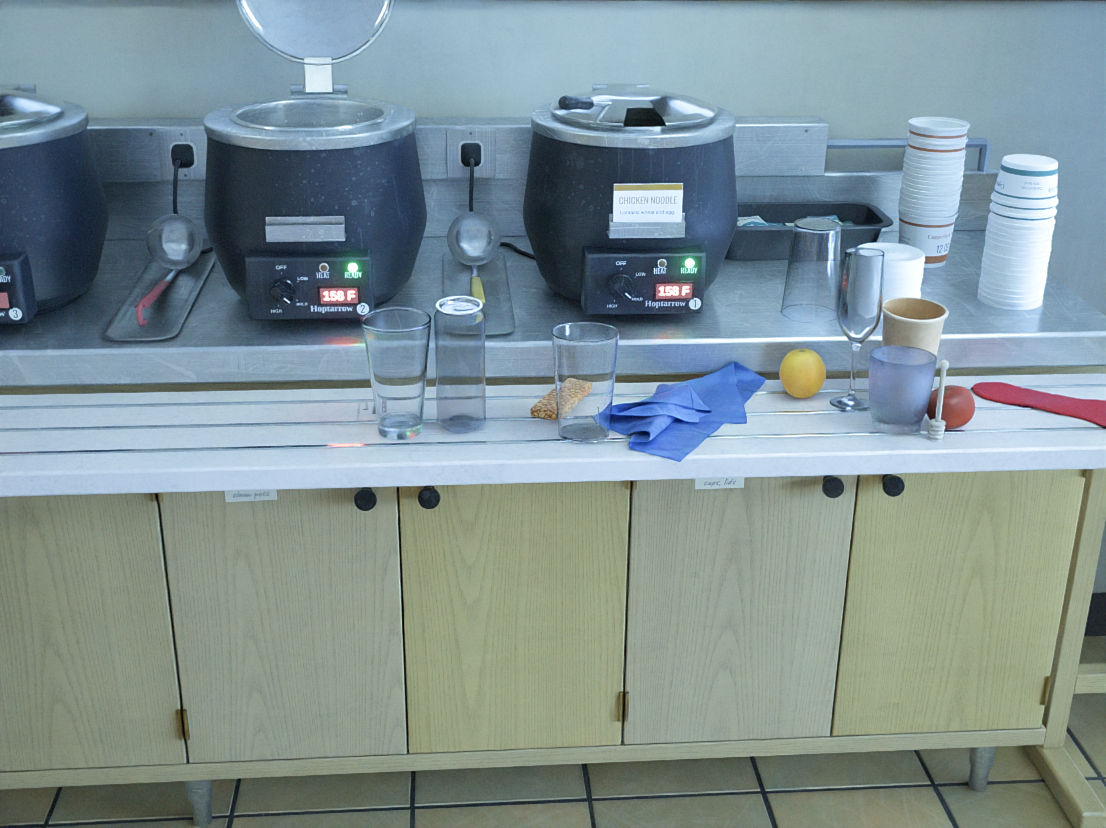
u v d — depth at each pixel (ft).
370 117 6.894
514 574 6.934
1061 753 8.138
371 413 6.104
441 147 7.659
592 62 7.797
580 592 7.008
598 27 7.724
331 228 6.264
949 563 7.124
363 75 7.719
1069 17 7.925
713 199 6.584
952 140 7.250
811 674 7.326
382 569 6.860
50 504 6.570
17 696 6.970
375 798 7.907
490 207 7.934
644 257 6.445
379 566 6.851
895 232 8.200
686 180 6.456
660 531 6.907
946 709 7.491
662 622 7.120
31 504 6.562
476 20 7.653
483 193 7.898
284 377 6.342
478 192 7.893
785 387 6.277
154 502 6.611
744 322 6.675
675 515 6.878
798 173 7.890
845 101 8.007
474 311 5.674
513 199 7.927
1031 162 6.700
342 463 5.623
